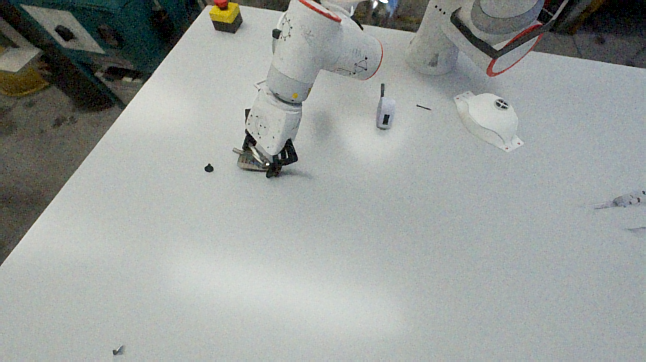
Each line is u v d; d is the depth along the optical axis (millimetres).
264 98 442
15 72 1140
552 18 453
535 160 569
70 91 1495
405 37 769
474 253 470
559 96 663
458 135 598
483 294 438
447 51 642
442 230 490
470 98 629
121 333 402
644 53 1997
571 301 435
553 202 521
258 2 2241
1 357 385
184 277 443
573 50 2000
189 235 477
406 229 489
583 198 527
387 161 561
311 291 435
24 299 423
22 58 1190
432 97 654
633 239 488
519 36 463
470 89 670
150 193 516
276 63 386
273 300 428
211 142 577
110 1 805
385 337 406
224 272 447
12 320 408
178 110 620
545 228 495
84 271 444
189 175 536
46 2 851
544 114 633
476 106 592
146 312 417
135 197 511
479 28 477
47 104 1651
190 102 632
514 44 472
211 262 455
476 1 478
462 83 680
